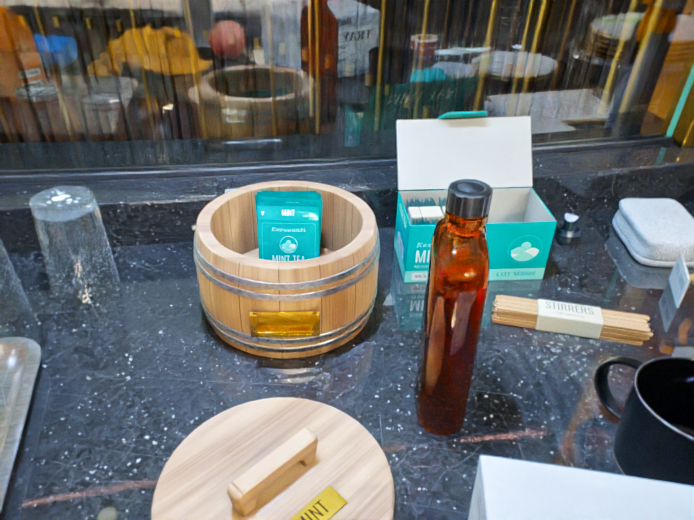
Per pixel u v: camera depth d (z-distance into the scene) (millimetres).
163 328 644
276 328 575
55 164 824
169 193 765
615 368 604
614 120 974
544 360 611
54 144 876
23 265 737
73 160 836
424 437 528
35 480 495
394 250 775
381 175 817
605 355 619
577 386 583
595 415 554
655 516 337
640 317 638
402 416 547
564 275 733
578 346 629
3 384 573
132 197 754
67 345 622
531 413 554
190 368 595
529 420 547
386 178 810
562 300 692
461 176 747
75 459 510
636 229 760
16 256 753
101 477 495
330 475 474
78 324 649
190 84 4056
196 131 3886
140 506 474
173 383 578
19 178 776
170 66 3551
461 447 521
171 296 690
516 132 754
